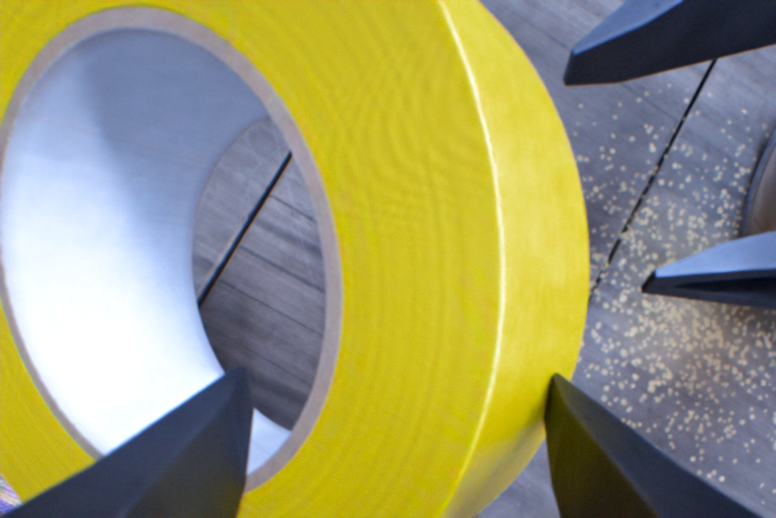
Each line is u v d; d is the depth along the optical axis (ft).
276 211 0.886
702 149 0.998
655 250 0.977
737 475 0.983
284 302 0.882
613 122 0.977
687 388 0.975
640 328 0.965
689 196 0.991
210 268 0.868
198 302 0.870
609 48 0.458
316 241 0.893
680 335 0.978
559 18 0.970
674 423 0.969
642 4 0.445
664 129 0.990
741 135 1.011
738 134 1.010
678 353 0.976
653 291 0.479
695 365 0.979
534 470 0.929
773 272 0.449
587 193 0.964
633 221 0.976
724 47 0.540
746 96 1.015
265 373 0.874
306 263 0.890
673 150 0.991
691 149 0.995
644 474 0.308
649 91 0.989
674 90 0.996
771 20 0.538
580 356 0.949
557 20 0.969
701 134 0.999
